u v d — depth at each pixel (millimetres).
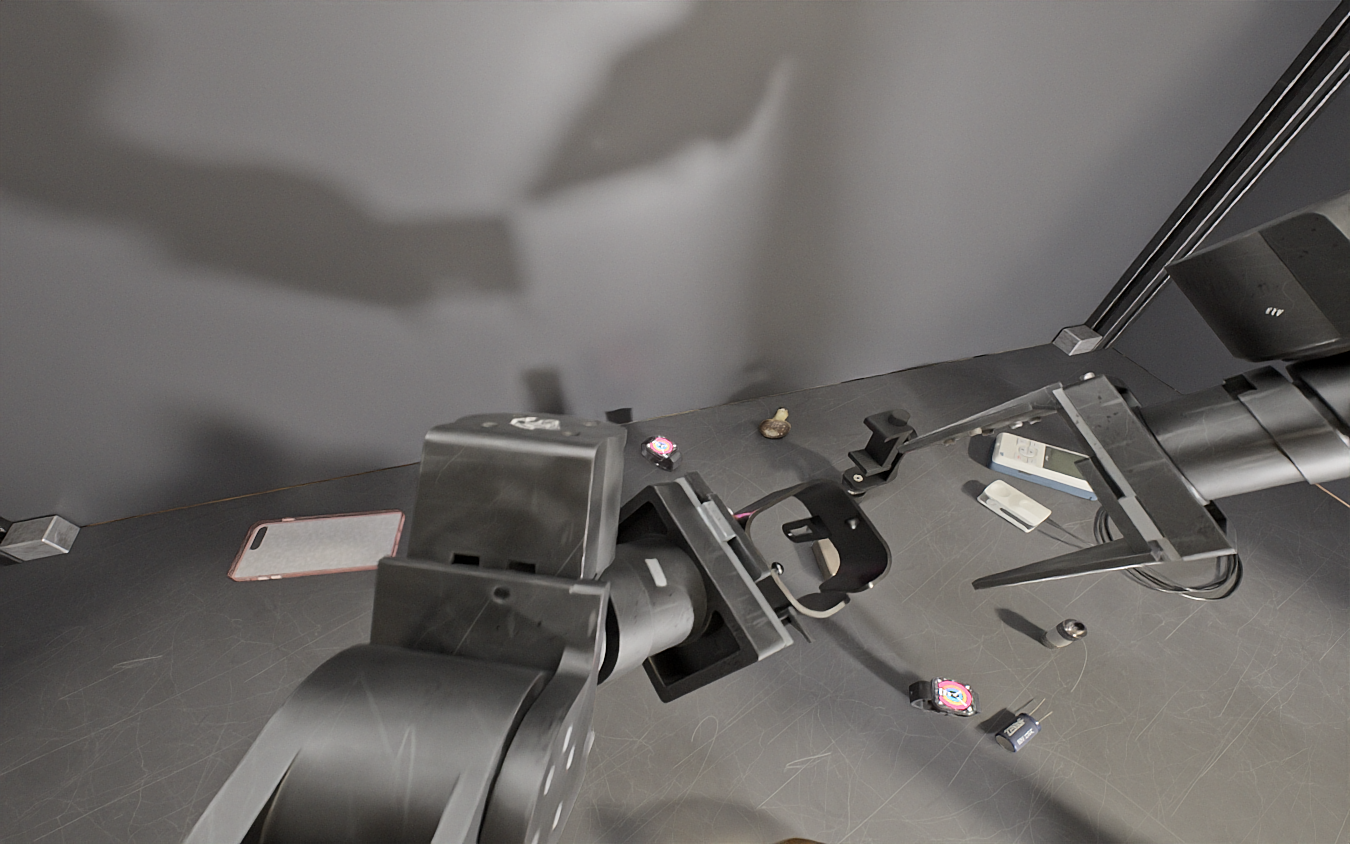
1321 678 528
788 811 452
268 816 113
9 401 502
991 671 532
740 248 590
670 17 408
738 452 733
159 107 370
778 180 539
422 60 388
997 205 641
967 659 540
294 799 115
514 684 138
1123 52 531
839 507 353
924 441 322
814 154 527
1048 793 461
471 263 519
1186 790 463
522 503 181
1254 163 646
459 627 170
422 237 487
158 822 445
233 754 480
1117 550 280
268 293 489
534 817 120
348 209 452
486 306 561
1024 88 533
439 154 439
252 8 345
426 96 406
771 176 533
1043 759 479
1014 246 704
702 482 303
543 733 130
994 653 544
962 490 689
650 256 567
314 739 122
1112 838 440
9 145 364
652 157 487
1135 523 262
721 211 548
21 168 375
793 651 545
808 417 781
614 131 461
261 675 527
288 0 346
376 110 404
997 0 462
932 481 699
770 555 622
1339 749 485
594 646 165
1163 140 632
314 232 459
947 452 734
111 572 604
